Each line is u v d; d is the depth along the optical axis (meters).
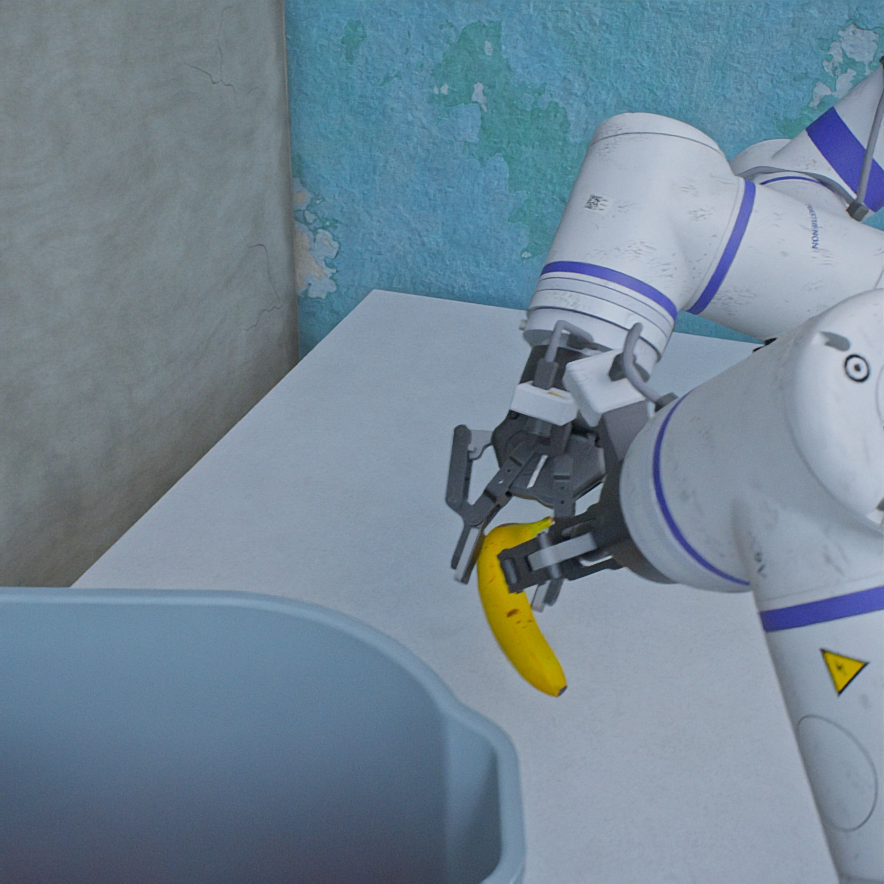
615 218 0.769
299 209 1.771
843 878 0.438
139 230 1.361
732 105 1.504
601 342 0.756
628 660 0.994
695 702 0.950
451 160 1.659
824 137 0.871
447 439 1.330
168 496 1.212
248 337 1.697
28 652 0.648
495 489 0.777
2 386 1.161
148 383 1.440
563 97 1.567
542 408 0.704
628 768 0.884
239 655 0.648
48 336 1.222
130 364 1.391
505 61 1.570
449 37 1.578
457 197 1.682
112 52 1.250
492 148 1.632
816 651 0.429
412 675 0.584
